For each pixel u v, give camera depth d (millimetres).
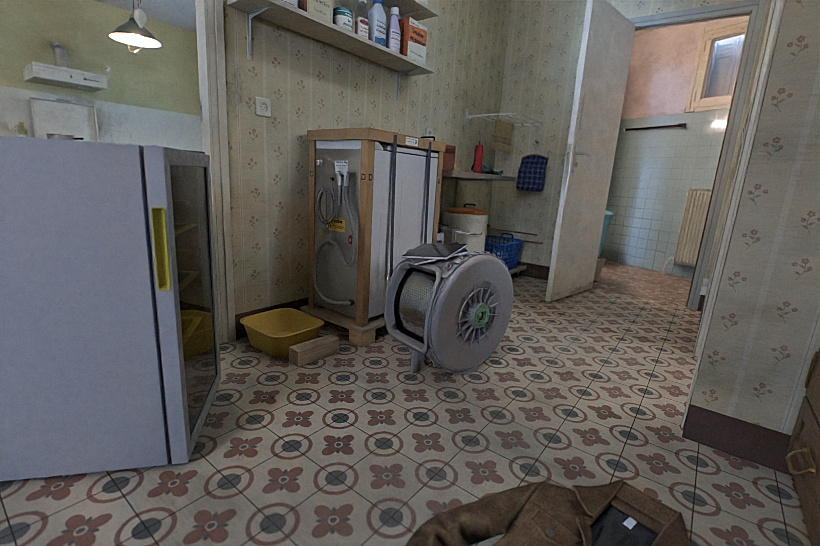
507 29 3464
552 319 2530
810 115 1065
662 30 4160
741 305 1218
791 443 1124
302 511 976
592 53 2547
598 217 3127
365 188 1806
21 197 853
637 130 4463
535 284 3415
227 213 1779
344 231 1937
